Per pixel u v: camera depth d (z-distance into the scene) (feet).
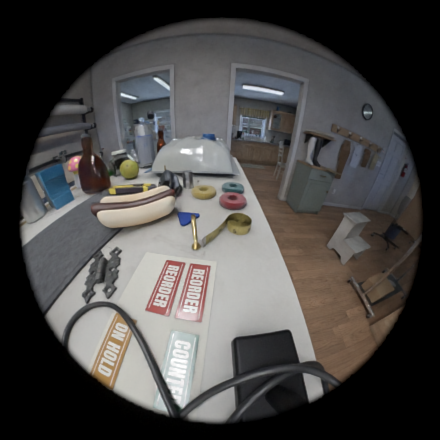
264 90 9.294
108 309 0.324
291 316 0.358
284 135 15.728
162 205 0.677
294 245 4.741
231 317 0.363
